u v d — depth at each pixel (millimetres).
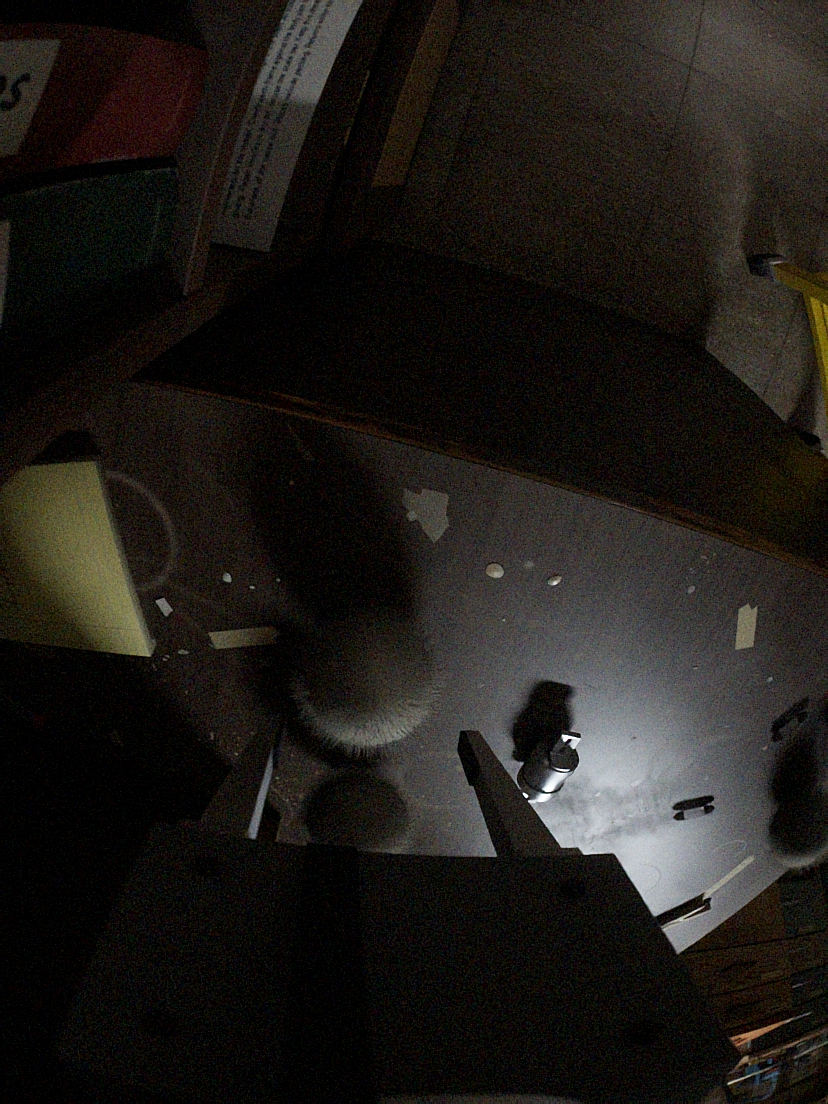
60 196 130
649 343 779
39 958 280
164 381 284
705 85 676
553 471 307
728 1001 1060
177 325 233
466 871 138
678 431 475
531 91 741
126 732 420
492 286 778
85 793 409
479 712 377
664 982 94
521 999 93
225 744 414
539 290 867
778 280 777
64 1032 59
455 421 357
